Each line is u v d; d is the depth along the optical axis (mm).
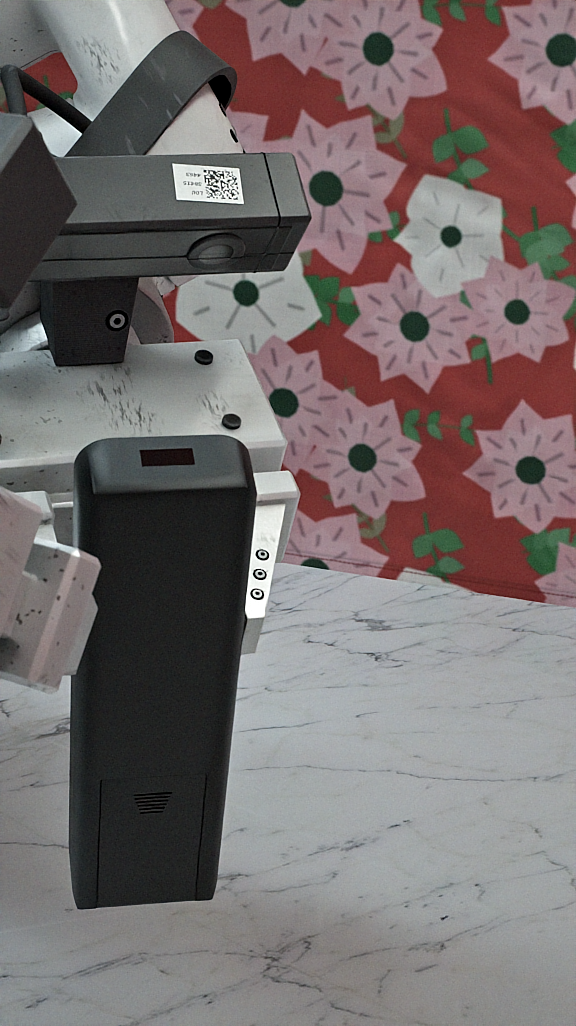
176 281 665
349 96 1065
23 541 413
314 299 1116
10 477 569
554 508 1117
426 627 1107
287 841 895
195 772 583
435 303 1094
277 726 996
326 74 1065
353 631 1100
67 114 621
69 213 387
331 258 1103
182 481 502
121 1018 772
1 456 566
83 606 425
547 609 1133
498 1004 786
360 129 1070
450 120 1052
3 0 639
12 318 614
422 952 818
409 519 1148
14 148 368
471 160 1057
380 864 879
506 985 798
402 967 807
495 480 1122
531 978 802
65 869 870
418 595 1147
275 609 1125
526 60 1028
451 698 1028
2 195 368
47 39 659
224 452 511
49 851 883
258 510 585
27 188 374
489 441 1114
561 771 960
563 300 1070
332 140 1078
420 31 1040
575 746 983
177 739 571
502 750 978
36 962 805
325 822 911
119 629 534
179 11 1078
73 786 587
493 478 1122
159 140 634
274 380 1143
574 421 1093
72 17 632
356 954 815
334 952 816
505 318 1084
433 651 1079
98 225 560
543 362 1086
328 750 974
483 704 1023
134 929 828
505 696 1032
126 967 803
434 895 857
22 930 826
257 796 932
